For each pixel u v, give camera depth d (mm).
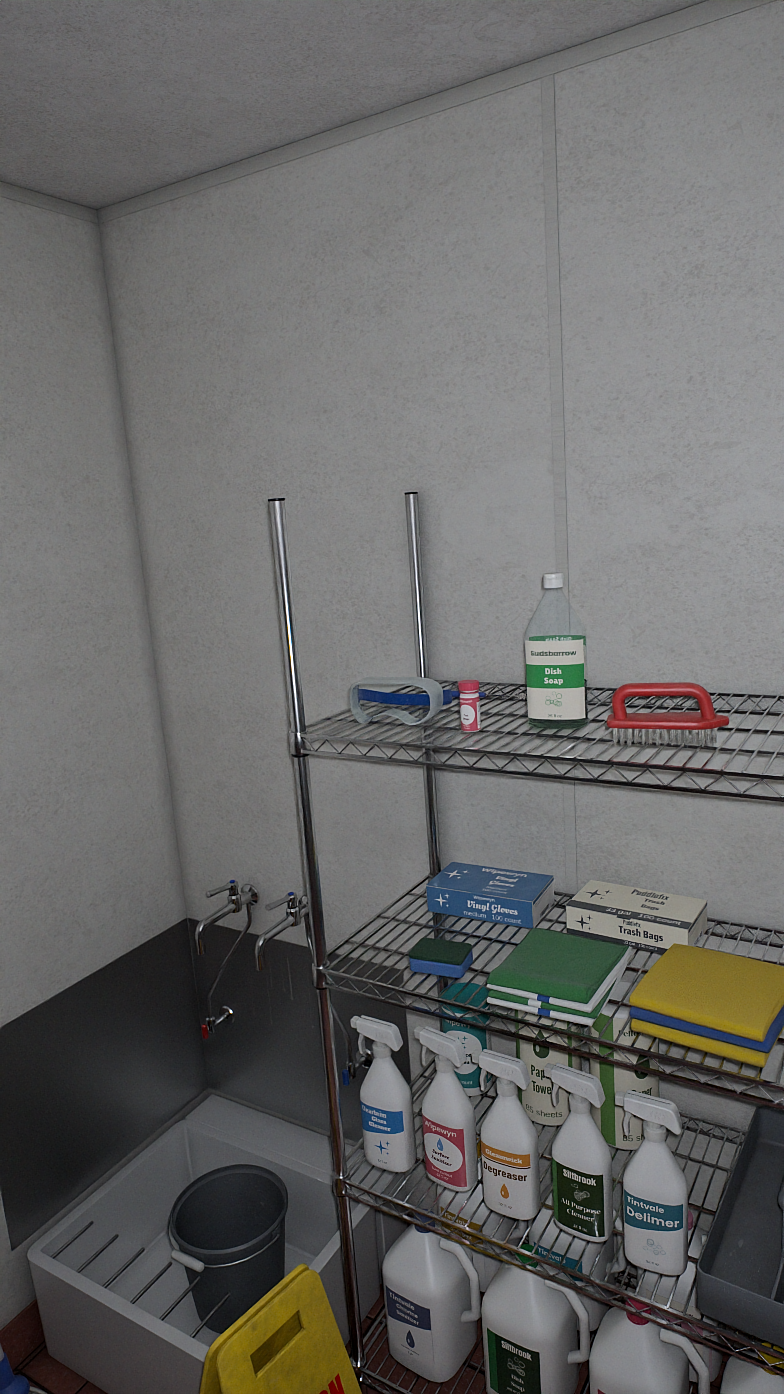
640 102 1410
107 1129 2189
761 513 1447
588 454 1571
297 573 1955
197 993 2432
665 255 1439
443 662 1813
